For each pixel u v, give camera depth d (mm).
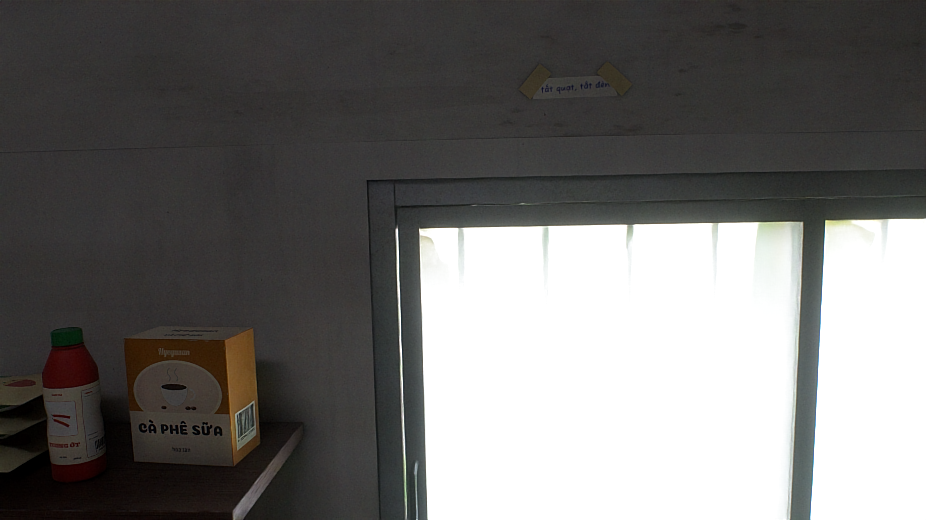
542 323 823
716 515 846
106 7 771
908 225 821
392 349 817
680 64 758
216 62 774
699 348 821
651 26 754
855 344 841
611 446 839
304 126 780
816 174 775
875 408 850
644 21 754
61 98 785
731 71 757
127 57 777
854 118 758
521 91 764
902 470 858
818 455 860
